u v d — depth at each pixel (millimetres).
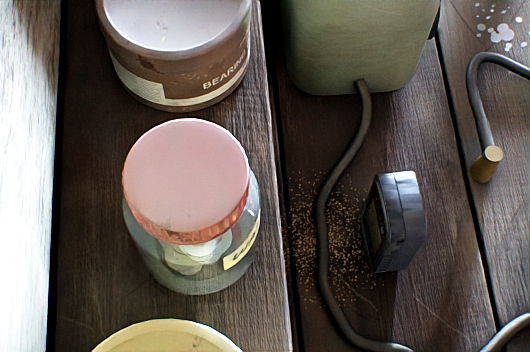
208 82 484
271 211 482
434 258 622
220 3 467
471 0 735
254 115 512
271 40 715
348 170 655
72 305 454
